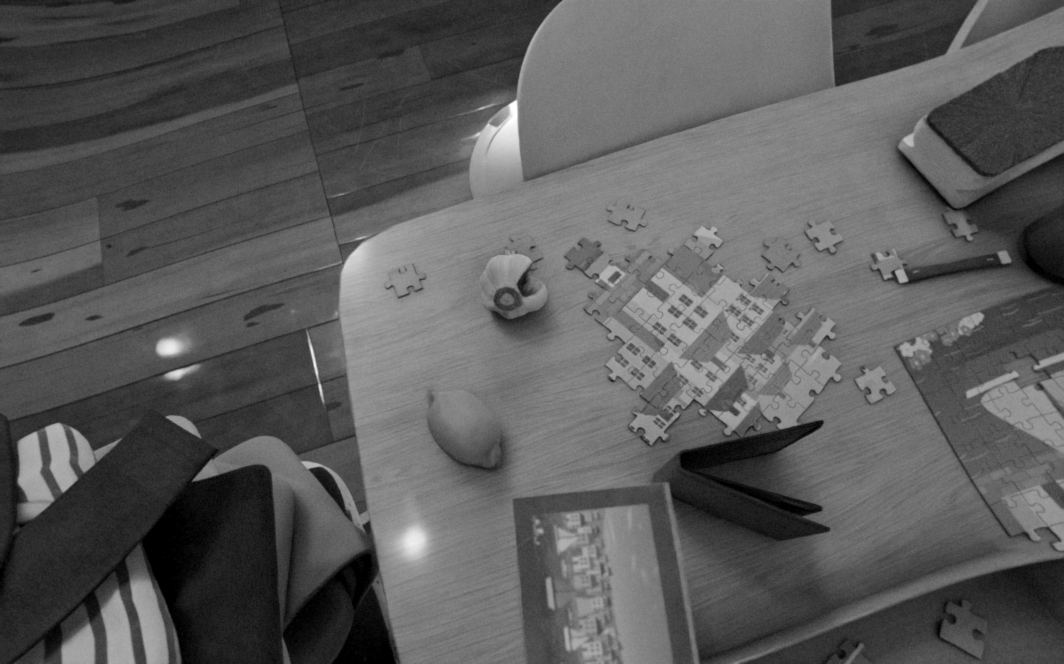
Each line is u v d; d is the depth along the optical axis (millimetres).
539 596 199
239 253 1421
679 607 197
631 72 674
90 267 1420
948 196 552
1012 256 542
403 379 514
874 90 614
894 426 490
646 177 581
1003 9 821
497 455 462
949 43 1603
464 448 451
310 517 528
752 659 388
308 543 512
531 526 207
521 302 498
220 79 1618
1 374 1327
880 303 529
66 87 1622
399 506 477
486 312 535
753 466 481
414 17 1677
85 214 1475
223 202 1473
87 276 1411
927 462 478
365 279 549
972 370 503
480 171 1048
